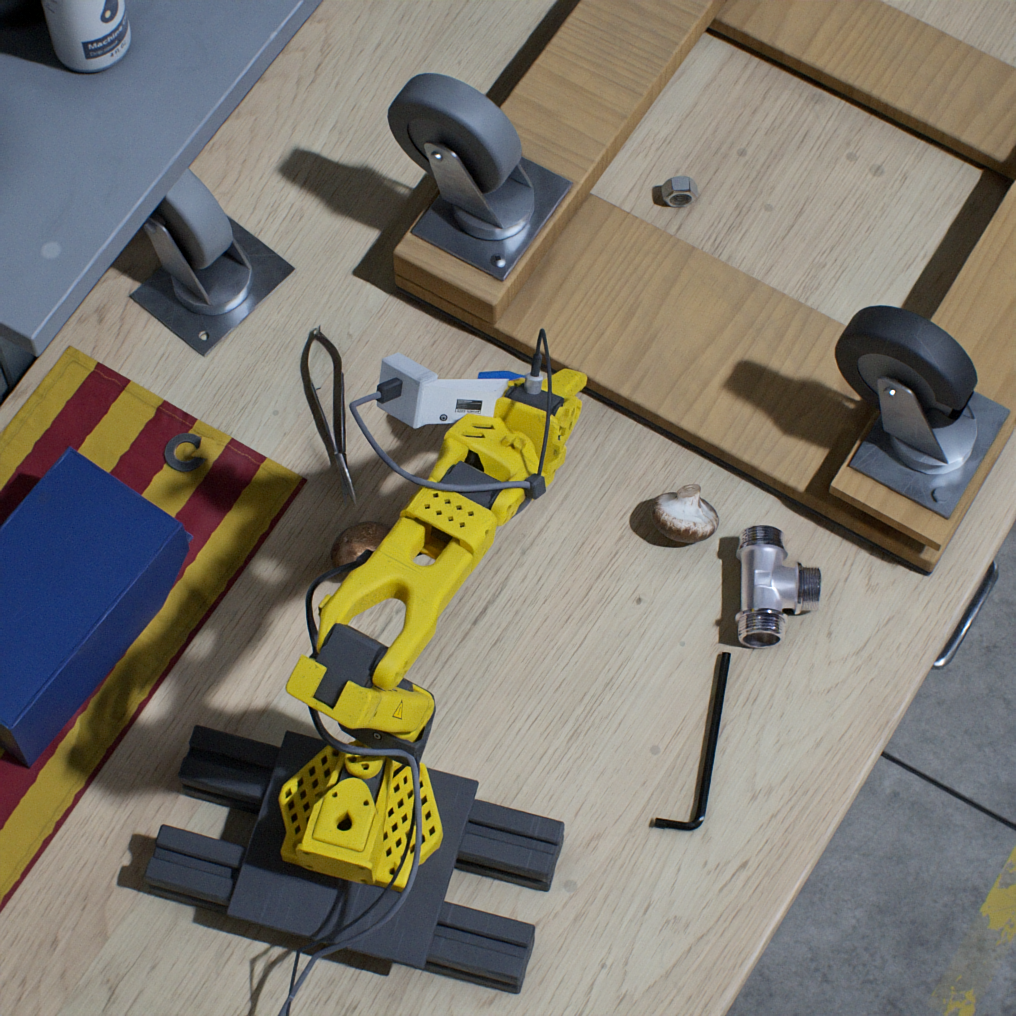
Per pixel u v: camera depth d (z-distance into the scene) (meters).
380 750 1.606
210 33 1.466
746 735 1.764
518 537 1.832
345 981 1.692
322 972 1.695
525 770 1.756
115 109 1.444
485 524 1.531
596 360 1.864
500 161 1.793
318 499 1.846
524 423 1.604
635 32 1.952
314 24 2.029
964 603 1.809
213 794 1.733
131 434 1.870
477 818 1.699
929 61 1.978
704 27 1.981
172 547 1.761
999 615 2.775
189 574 1.821
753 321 1.877
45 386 1.889
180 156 1.433
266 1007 1.685
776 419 1.842
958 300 1.846
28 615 1.726
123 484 1.768
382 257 1.933
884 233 1.938
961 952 2.611
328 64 2.012
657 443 1.862
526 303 1.886
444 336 1.903
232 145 1.980
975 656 2.755
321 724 1.572
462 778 1.705
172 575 1.791
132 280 1.928
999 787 2.689
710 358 1.864
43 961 1.700
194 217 1.822
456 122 1.775
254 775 1.714
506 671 1.787
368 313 1.912
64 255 1.402
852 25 1.993
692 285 1.891
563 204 1.885
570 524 1.835
